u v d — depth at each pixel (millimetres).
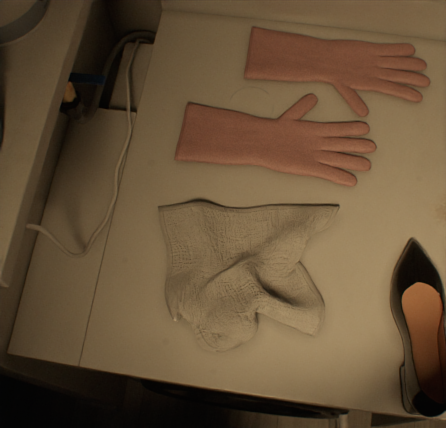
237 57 993
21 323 836
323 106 953
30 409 1652
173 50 1003
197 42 1008
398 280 813
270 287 834
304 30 1011
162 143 937
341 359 803
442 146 919
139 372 806
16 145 487
